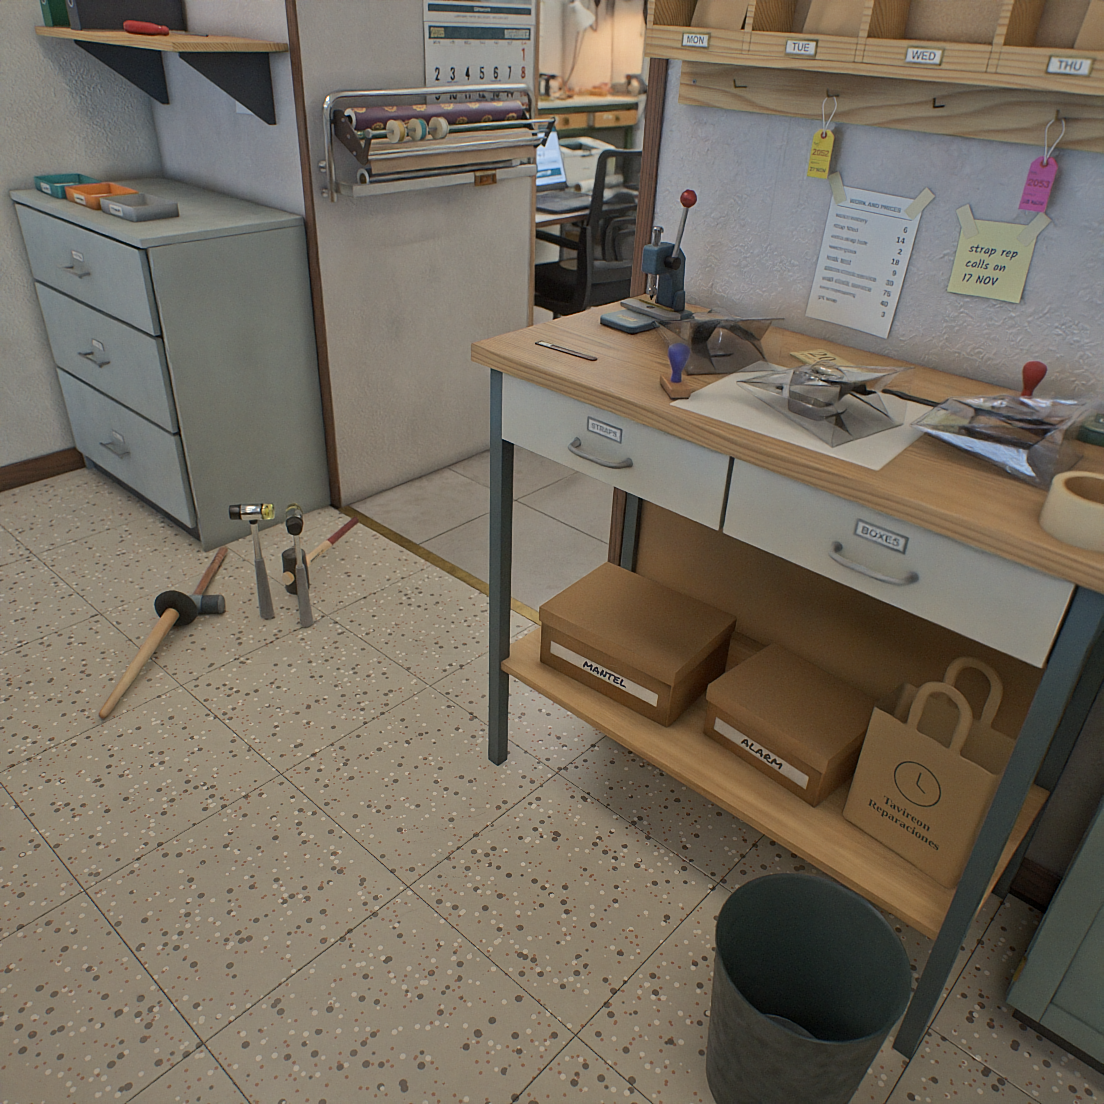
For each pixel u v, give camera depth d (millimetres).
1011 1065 1400
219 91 2476
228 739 1938
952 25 1250
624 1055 1388
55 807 1758
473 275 2880
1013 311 1336
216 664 2151
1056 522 967
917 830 1352
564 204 3258
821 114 1400
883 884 1346
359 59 2312
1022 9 1125
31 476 2876
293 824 1747
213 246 2254
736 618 1696
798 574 1728
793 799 1485
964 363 1410
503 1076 1353
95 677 2092
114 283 2292
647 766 1921
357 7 2256
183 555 2558
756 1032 1155
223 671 2130
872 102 1344
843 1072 1154
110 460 2760
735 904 1292
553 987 1479
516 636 2297
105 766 1856
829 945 1345
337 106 2316
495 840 1734
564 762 1921
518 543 2694
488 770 1891
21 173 2549
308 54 2208
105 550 2564
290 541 2648
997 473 1106
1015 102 1223
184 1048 1369
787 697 1535
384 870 1663
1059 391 1334
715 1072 1302
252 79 2268
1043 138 1216
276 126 2362
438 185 2500
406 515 2811
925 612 1099
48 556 2524
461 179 2551
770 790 1500
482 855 1702
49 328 2705
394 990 1463
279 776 1852
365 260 2556
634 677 1620
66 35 2324
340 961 1503
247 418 2512
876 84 1332
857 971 1315
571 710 1667
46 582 2415
